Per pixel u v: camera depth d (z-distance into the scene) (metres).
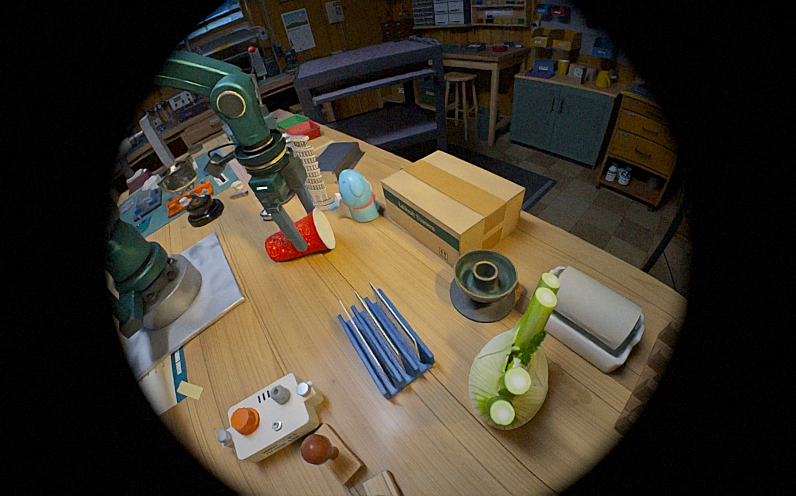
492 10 2.107
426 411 0.278
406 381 0.299
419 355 0.318
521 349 0.229
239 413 0.251
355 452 0.258
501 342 0.251
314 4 2.395
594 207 1.690
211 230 0.601
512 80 2.408
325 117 3.142
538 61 1.966
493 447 0.242
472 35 2.426
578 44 1.712
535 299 0.199
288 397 0.273
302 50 2.582
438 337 0.337
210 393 0.321
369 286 0.412
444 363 0.312
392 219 0.519
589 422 0.237
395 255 0.450
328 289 0.420
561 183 1.923
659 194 1.494
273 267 0.476
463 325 0.343
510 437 0.246
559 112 1.871
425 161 0.488
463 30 2.462
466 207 0.379
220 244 0.543
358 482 0.237
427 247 0.450
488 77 2.587
